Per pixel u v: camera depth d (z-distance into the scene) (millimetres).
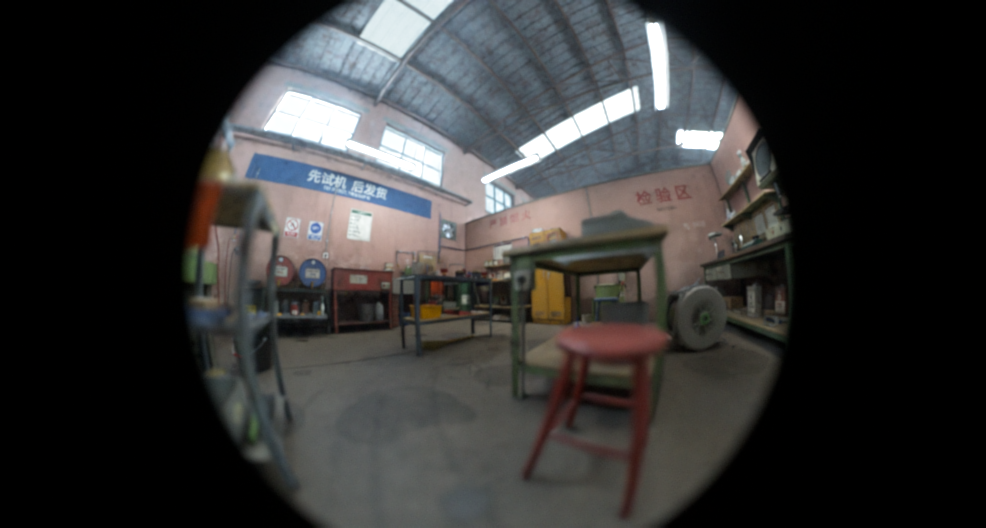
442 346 1892
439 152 4570
